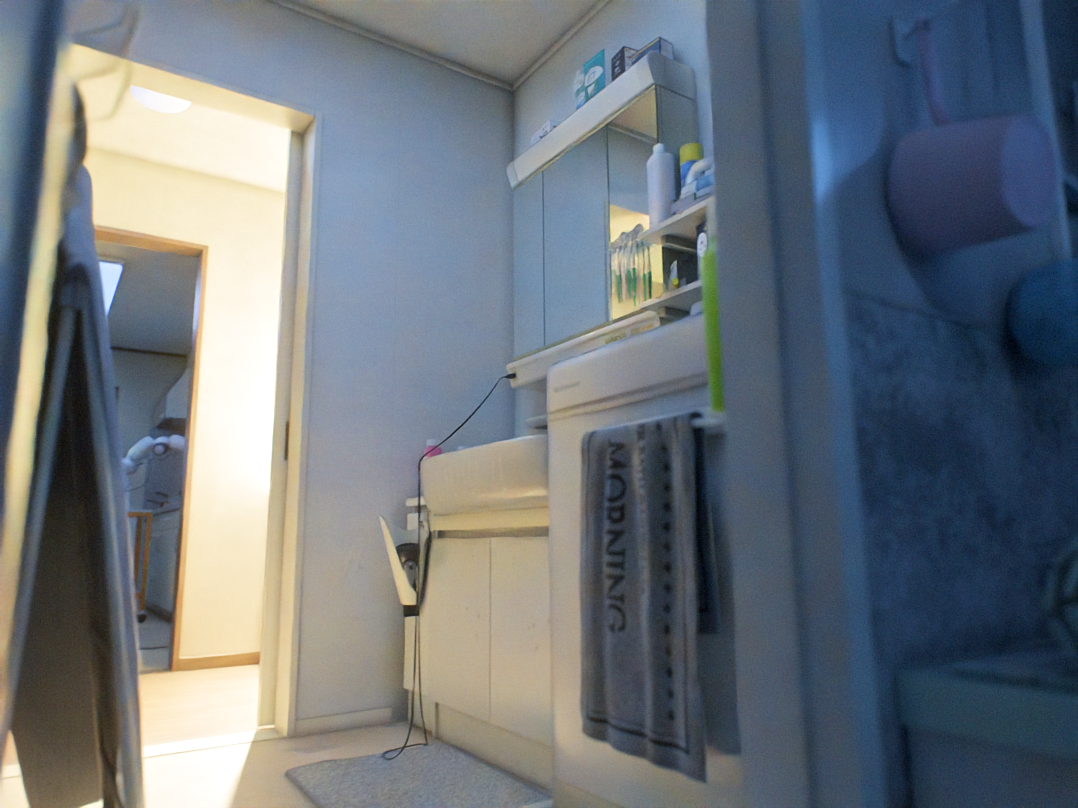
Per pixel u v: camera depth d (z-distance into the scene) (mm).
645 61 2086
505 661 1891
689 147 2016
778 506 716
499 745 1935
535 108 2936
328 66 2650
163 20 2360
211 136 3460
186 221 3727
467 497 2009
